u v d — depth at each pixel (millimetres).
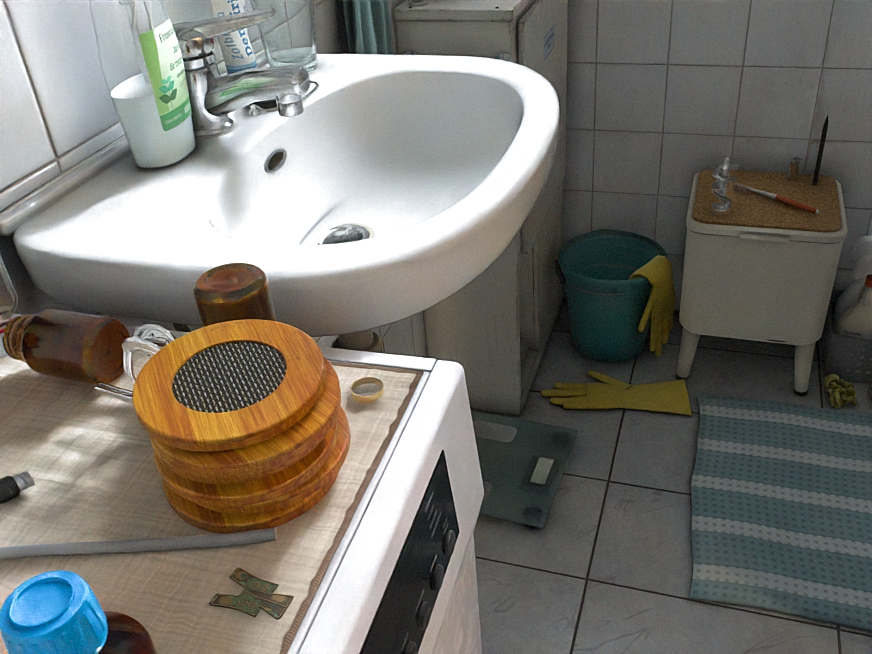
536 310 1914
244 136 829
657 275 1832
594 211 2049
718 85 1801
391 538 445
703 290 1755
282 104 799
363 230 888
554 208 1951
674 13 1749
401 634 459
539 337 1955
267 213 829
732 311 1762
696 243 1704
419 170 956
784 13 1687
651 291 1828
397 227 884
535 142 762
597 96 1893
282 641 389
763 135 1830
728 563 1464
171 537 446
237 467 409
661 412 1820
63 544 439
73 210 711
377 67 986
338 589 414
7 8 680
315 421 429
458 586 615
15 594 271
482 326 1740
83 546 438
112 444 514
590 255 2031
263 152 831
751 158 1864
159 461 452
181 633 397
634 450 1728
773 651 1328
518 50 1442
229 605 406
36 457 508
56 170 749
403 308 628
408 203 919
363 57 1024
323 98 922
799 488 1600
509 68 947
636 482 1652
